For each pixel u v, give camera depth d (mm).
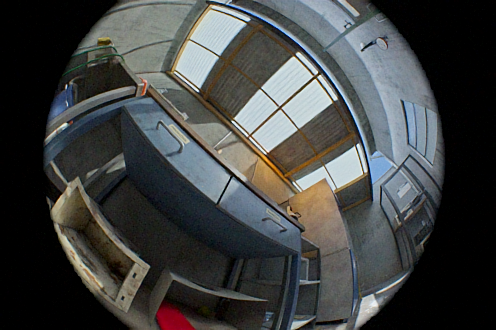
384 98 835
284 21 1333
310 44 1559
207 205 329
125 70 269
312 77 1139
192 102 1644
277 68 1333
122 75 286
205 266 565
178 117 388
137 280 98
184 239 611
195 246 628
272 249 422
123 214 397
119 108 222
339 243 719
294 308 175
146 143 269
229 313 254
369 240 1080
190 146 370
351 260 465
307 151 1963
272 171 2138
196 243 648
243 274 644
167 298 224
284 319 132
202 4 579
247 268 732
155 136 285
